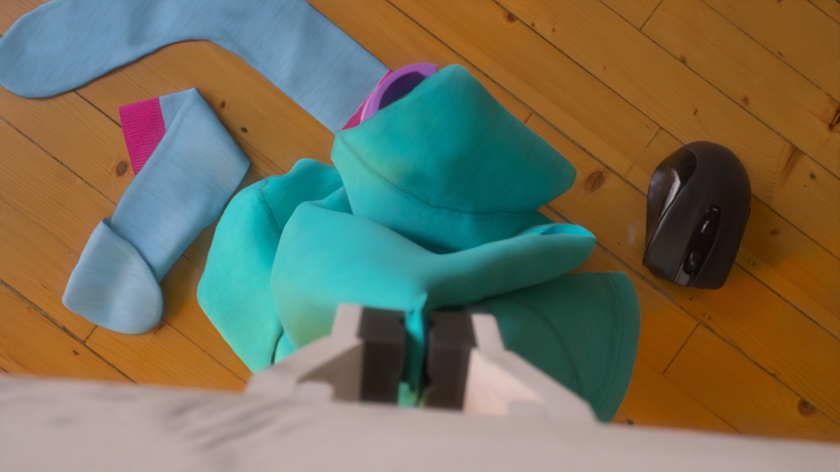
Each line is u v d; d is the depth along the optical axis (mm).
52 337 401
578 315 228
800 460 73
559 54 412
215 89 407
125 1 406
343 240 203
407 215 263
